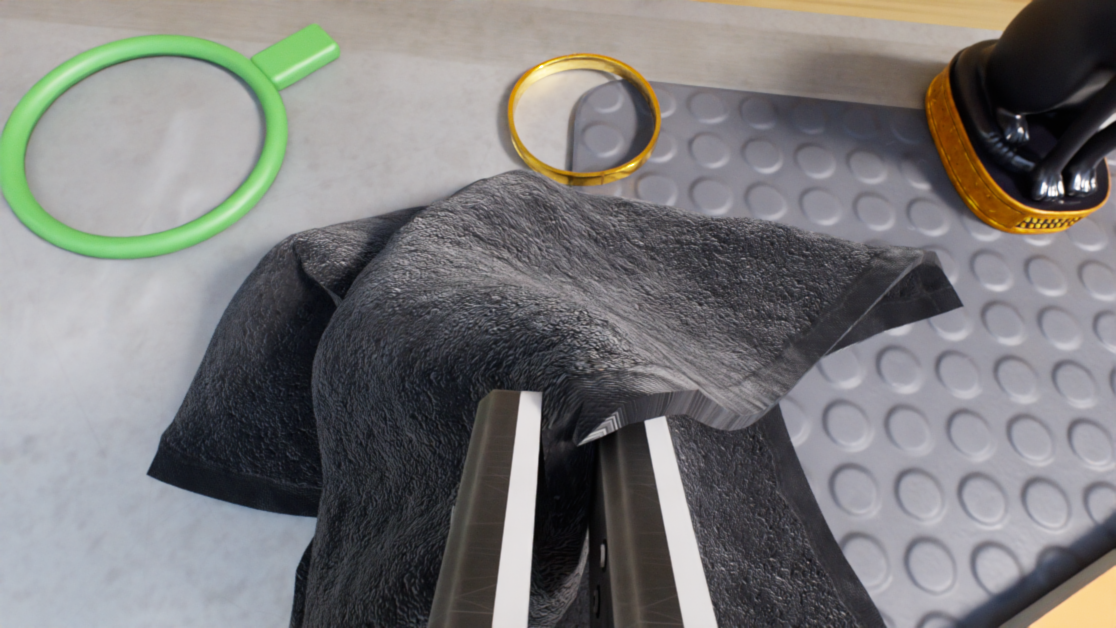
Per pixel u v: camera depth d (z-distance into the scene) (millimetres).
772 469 216
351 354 146
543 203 214
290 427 188
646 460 82
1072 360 247
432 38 288
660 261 227
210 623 193
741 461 215
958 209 271
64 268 232
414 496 133
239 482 194
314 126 265
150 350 223
